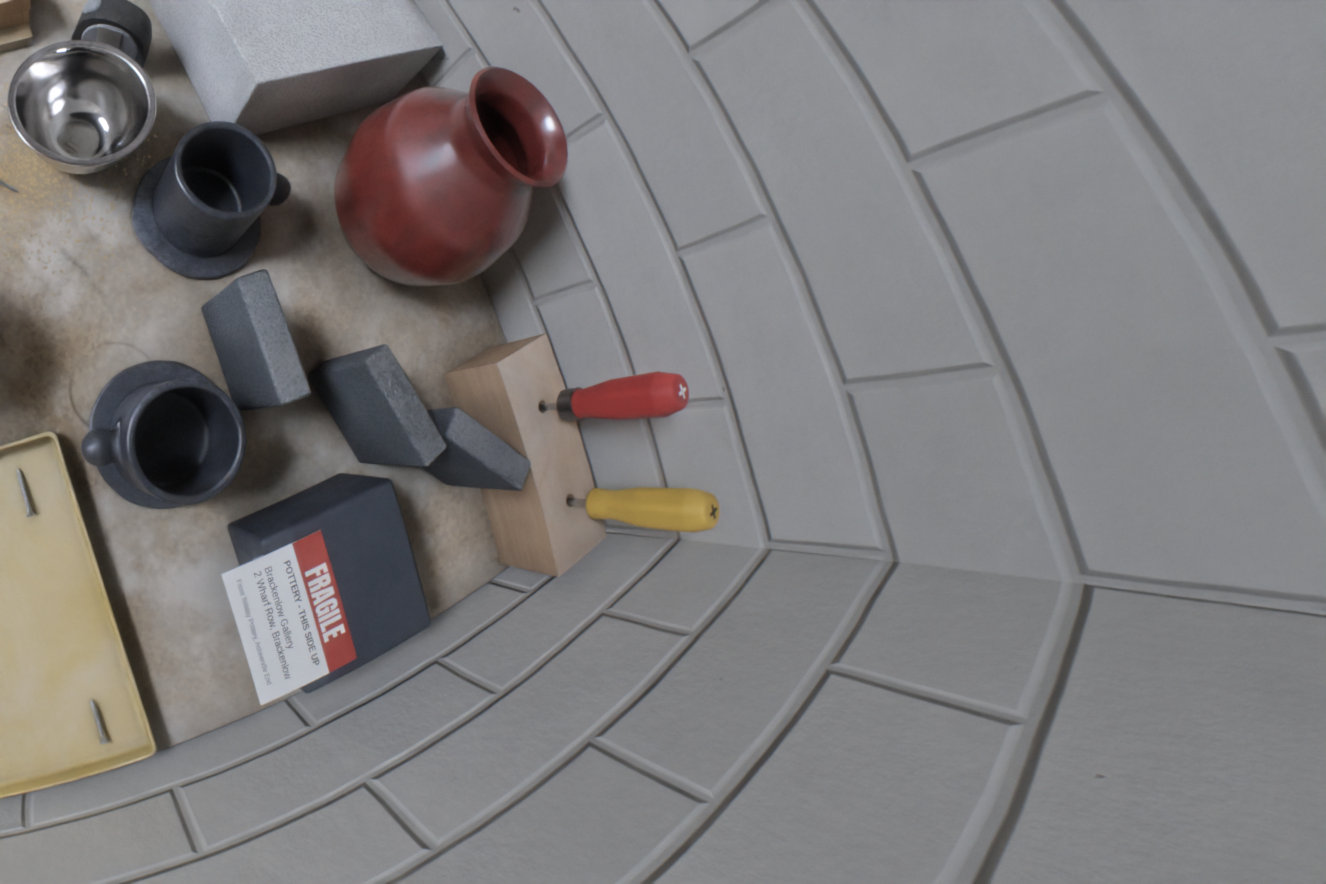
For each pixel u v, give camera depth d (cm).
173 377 41.6
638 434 29.1
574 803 13.6
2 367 42.6
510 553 34.9
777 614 14.1
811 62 13.7
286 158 47.9
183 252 44.6
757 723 10.6
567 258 34.4
